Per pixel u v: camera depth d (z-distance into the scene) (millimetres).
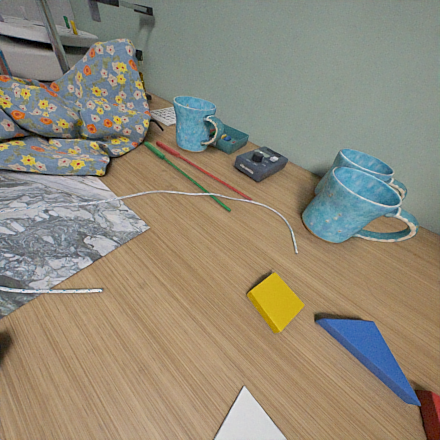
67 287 164
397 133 310
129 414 118
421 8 239
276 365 152
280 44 353
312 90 356
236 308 178
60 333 141
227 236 242
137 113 338
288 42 343
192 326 160
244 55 403
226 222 260
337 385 150
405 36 257
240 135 470
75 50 586
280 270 219
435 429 135
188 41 472
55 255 181
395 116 302
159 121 483
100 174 271
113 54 303
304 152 423
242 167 358
